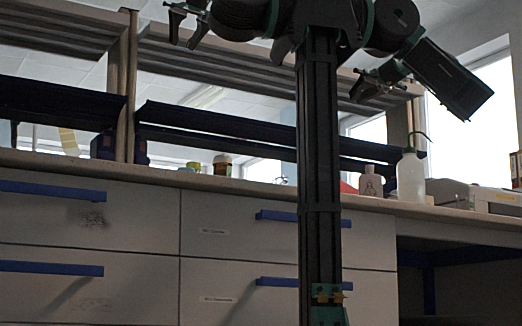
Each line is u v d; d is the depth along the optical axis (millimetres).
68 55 2237
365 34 1206
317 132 1161
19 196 1233
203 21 1587
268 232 1466
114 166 1282
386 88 1499
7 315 1194
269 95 2603
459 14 4579
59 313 1236
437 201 2054
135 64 2105
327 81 1189
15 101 1980
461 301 2241
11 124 2169
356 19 1192
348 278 1547
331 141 1171
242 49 2182
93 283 1273
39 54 5434
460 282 2251
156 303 1325
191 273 1368
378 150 2425
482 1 4383
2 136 6752
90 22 2034
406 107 2619
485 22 4425
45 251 1240
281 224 1484
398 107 2661
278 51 1211
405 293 2321
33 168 1257
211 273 1389
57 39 2138
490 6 4394
